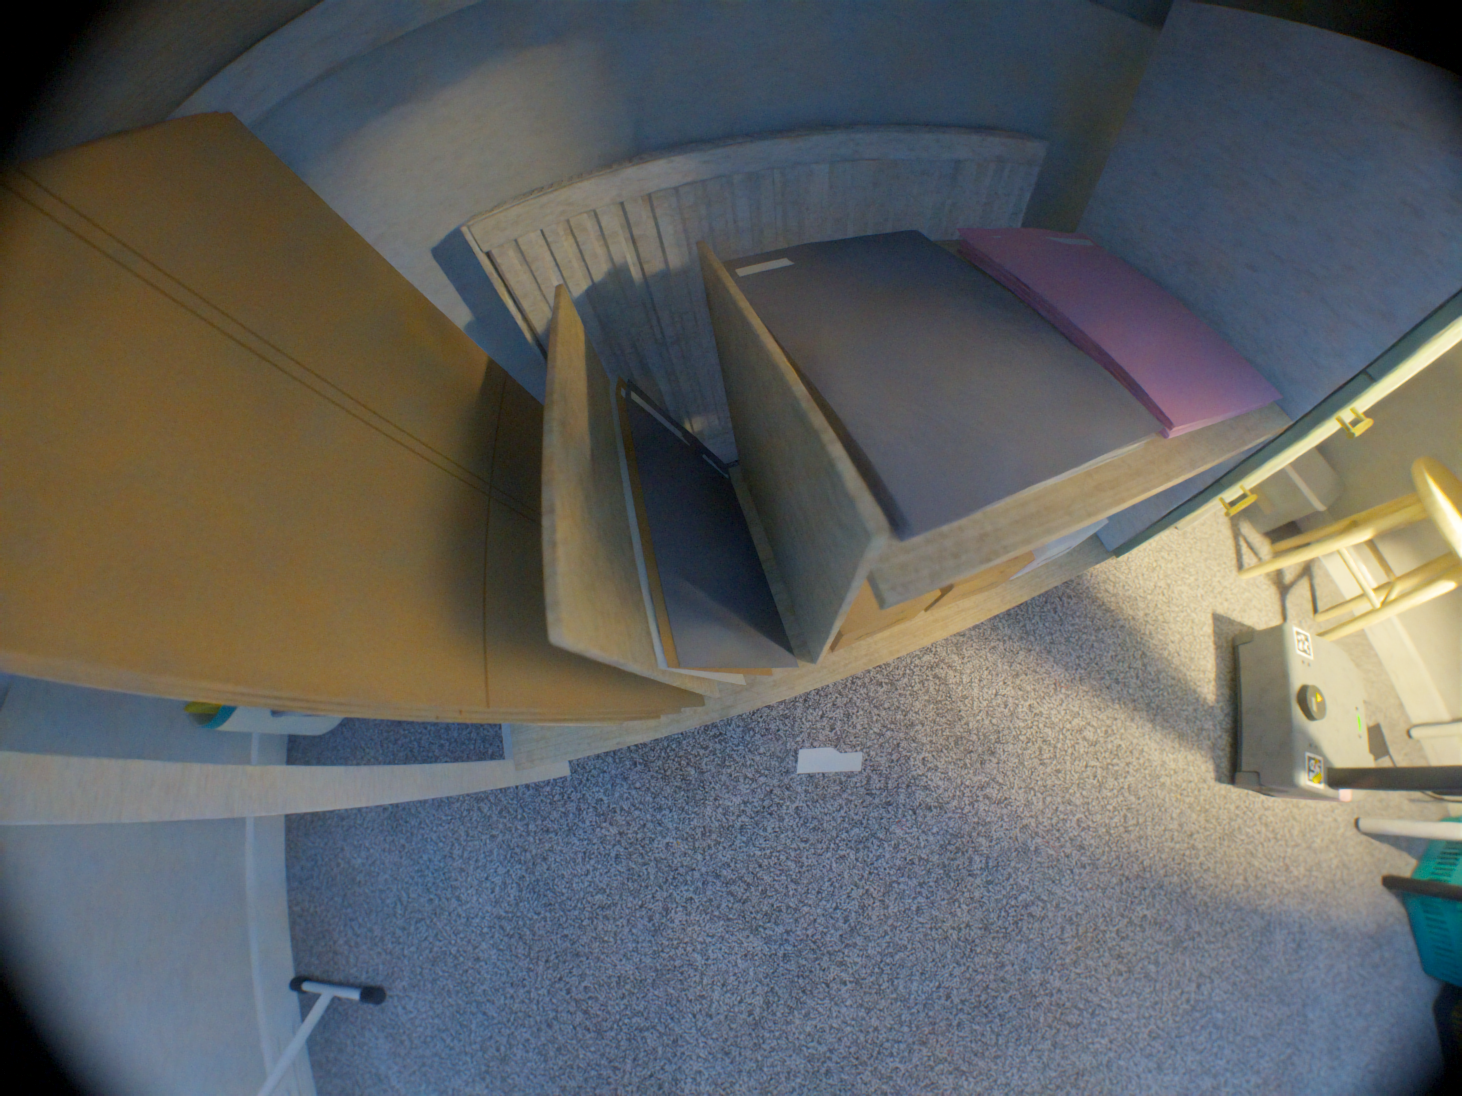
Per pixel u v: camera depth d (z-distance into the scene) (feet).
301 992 1.175
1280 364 0.702
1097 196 1.049
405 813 1.916
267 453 0.367
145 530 0.200
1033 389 0.730
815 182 1.150
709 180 1.065
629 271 1.288
